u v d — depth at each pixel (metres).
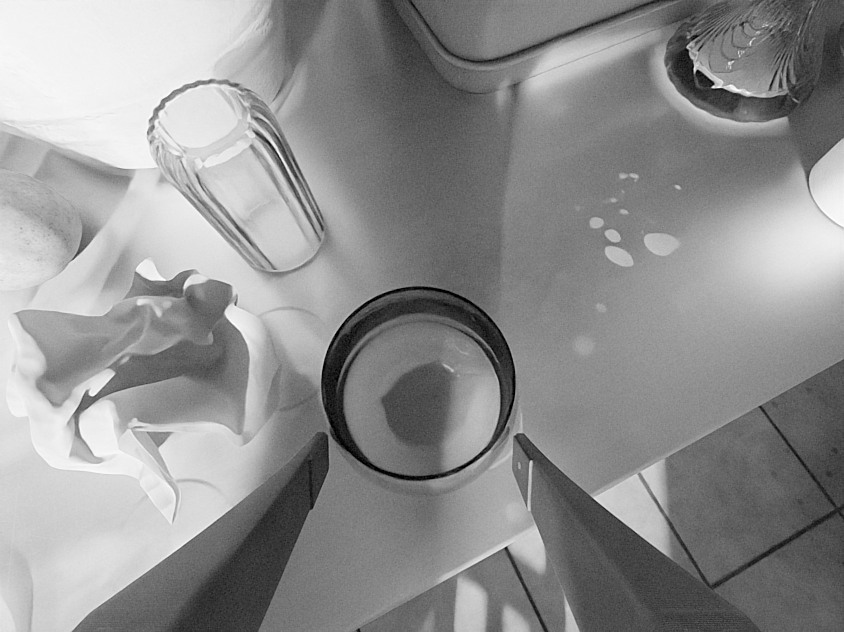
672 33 0.339
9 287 0.243
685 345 0.249
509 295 0.262
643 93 0.317
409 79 0.327
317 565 0.213
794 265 0.266
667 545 0.947
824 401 1.050
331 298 0.264
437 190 0.290
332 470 0.228
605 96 0.317
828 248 0.269
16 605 0.209
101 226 0.285
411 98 0.320
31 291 0.269
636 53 0.332
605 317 0.256
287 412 0.239
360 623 0.204
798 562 0.930
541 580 0.927
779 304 0.257
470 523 0.218
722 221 0.278
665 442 0.230
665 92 0.317
